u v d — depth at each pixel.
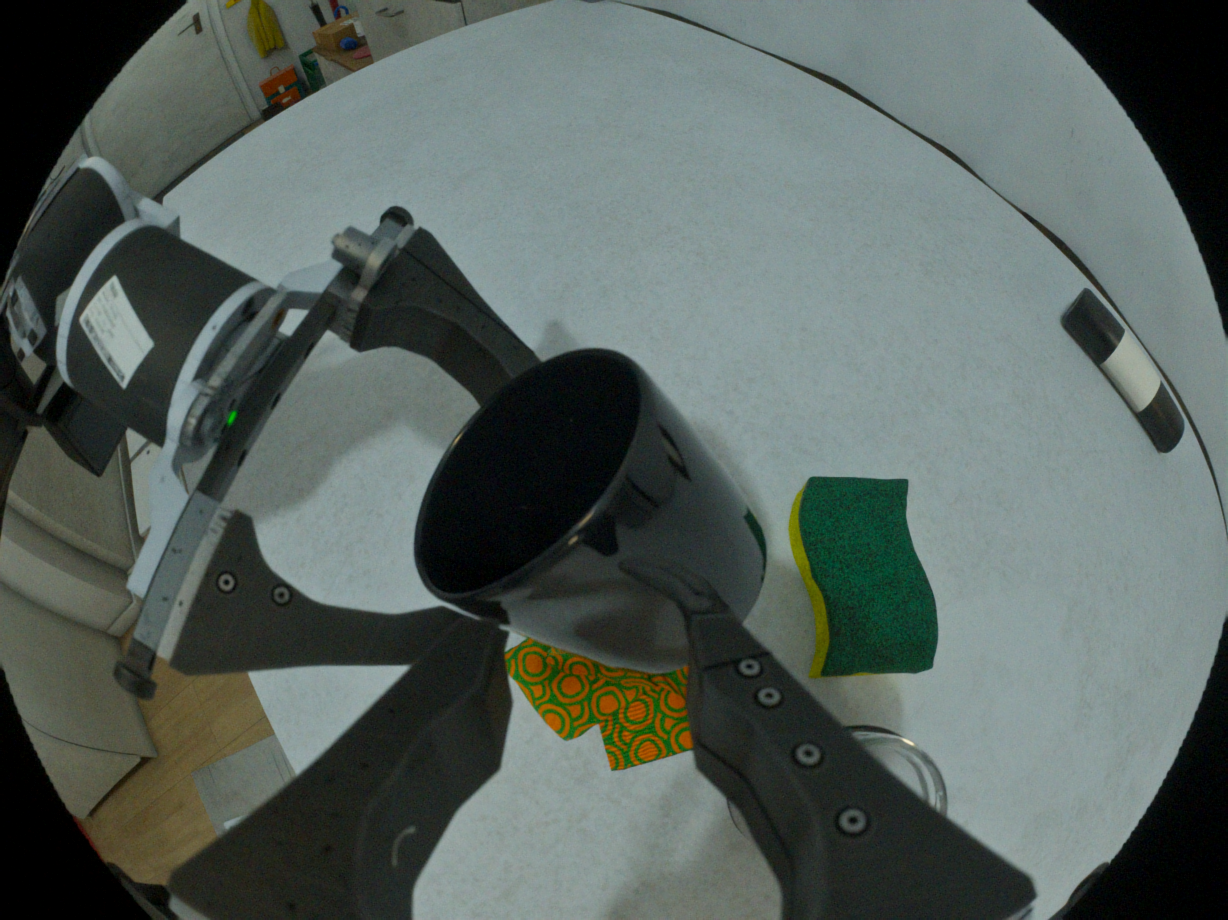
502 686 0.104
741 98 0.480
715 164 0.423
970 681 0.244
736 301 0.354
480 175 0.431
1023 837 0.195
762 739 0.075
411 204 0.421
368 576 0.287
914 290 0.357
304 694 0.259
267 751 0.500
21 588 0.602
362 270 0.140
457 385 0.336
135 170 1.719
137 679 0.081
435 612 0.126
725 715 0.084
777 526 0.288
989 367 0.327
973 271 0.367
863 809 0.059
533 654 0.259
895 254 0.373
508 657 0.257
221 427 0.124
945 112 0.415
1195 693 0.182
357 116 0.519
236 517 0.105
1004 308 0.350
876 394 0.320
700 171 0.419
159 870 0.716
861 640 0.234
